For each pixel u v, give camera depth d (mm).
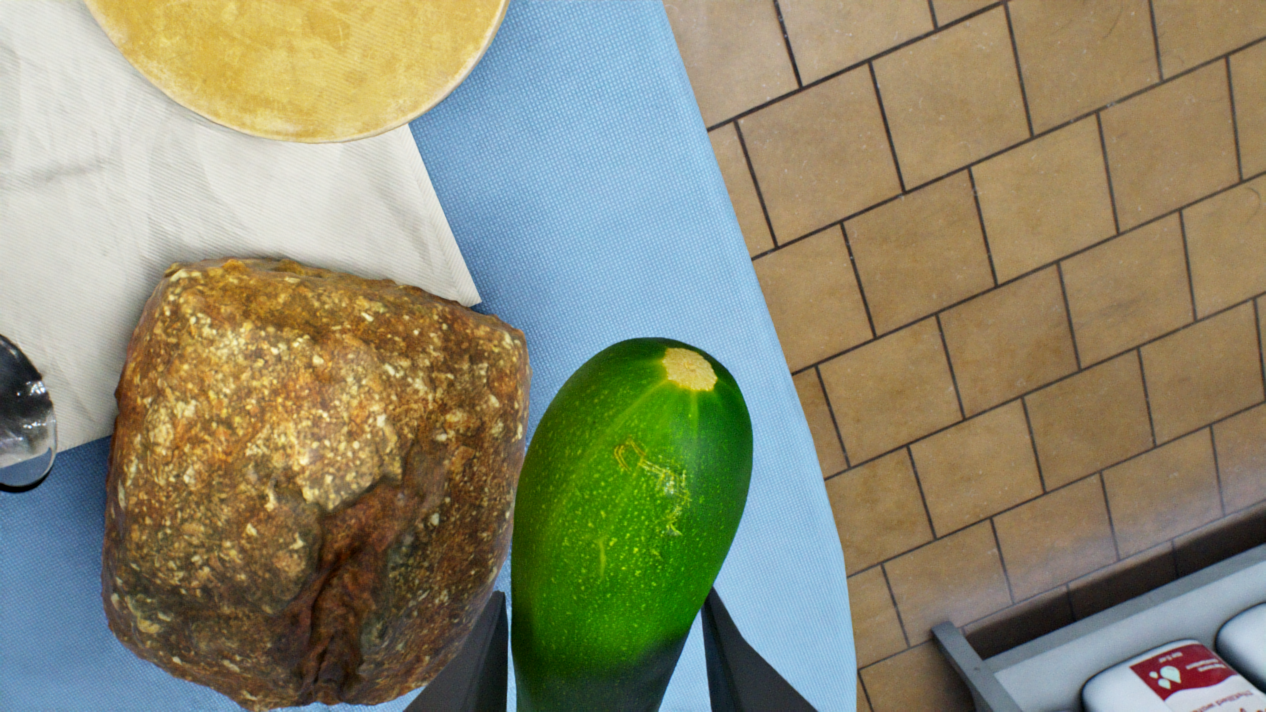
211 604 287
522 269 350
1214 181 1391
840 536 1535
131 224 324
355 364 287
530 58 323
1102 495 1575
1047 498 1562
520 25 319
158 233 326
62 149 312
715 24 1216
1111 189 1374
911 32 1253
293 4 279
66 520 362
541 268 351
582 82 328
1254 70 1336
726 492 184
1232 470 1592
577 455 182
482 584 321
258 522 277
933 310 1407
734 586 415
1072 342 1459
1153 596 1512
